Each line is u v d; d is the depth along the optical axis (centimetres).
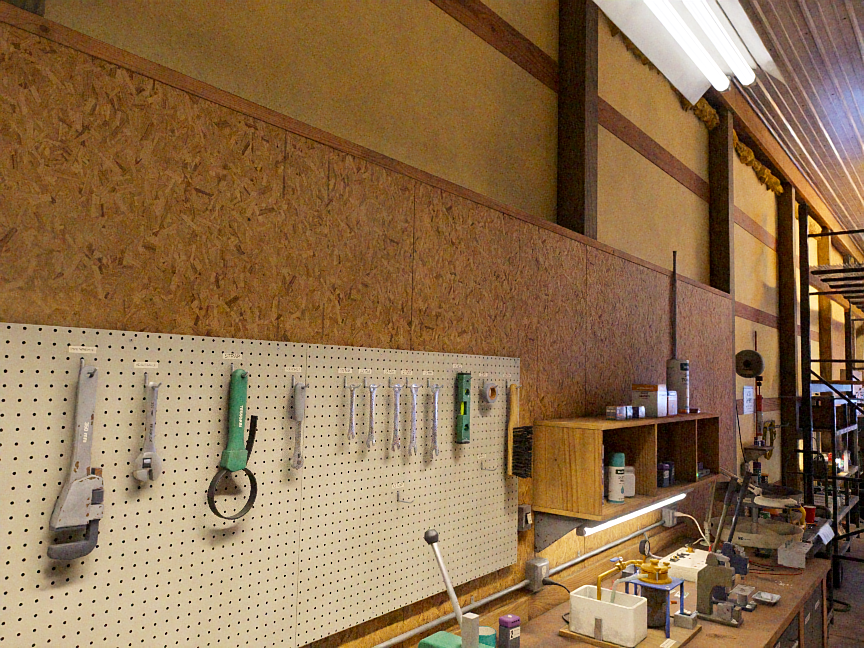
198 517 144.3
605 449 303.2
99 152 132.8
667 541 370.5
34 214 123.1
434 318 215.9
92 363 127.7
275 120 167.2
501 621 225.7
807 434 649.0
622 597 241.2
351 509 180.2
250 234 160.6
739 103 521.5
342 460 178.2
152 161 141.6
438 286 218.1
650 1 155.0
